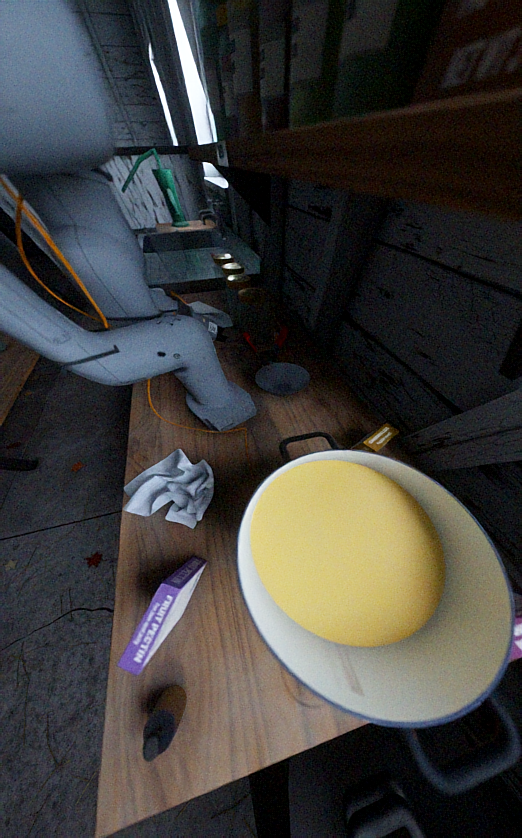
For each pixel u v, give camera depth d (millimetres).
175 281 863
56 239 181
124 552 311
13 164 110
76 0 2135
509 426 241
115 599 279
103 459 1256
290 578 213
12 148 103
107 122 110
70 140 108
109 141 117
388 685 149
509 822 365
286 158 144
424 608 198
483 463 287
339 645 182
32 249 3818
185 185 1772
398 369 483
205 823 571
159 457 407
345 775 295
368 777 260
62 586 890
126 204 1796
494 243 264
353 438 427
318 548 229
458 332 338
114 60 2450
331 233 416
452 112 61
